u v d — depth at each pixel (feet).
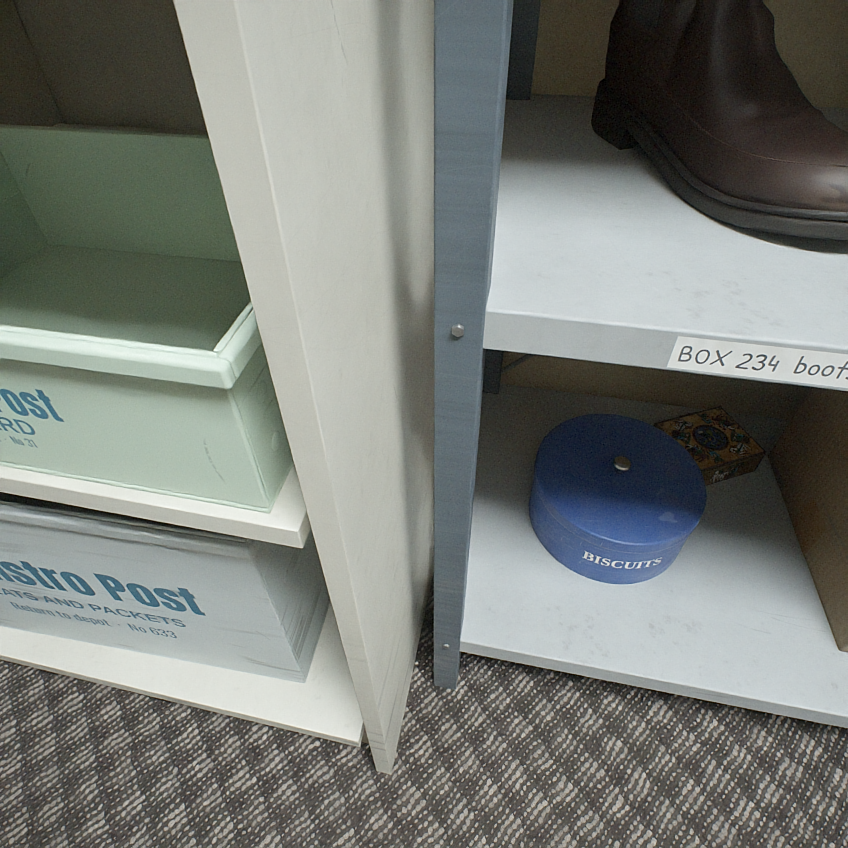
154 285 1.624
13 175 1.666
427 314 1.551
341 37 0.672
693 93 1.280
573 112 1.830
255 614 1.647
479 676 2.323
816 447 2.175
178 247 1.721
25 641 2.124
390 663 1.702
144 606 1.759
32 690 2.309
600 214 1.279
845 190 1.061
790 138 1.142
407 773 2.074
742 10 1.226
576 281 1.071
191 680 2.011
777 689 1.829
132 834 1.951
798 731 2.149
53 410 0.964
